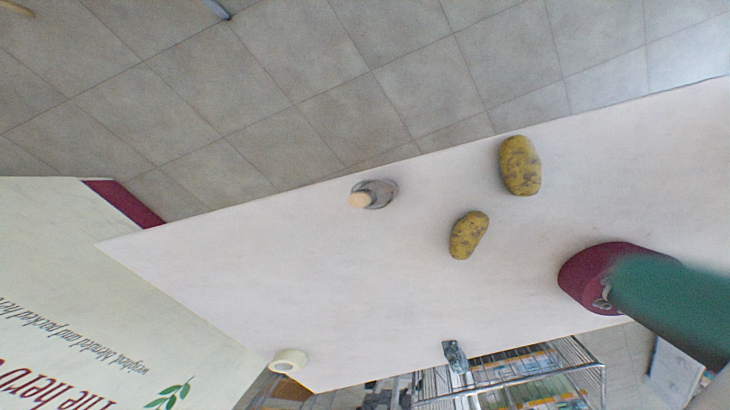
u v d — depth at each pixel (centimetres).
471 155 20.0
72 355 59.0
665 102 19.3
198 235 21.4
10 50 64.5
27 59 65.7
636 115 19.6
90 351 61.8
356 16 67.6
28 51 64.9
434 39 72.0
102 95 71.3
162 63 68.8
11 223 58.9
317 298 26.7
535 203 23.0
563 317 32.9
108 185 81.2
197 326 87.2
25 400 50.9
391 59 73.5
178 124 77.0
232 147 82.0
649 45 78.2
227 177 86.9
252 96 75.0
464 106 82.3
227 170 85.7
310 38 69.1
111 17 63.1
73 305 62.5
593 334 163.6
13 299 54.7
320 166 88.1
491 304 30.0
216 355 89.0
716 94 19.3
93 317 64.8
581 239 25.9
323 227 22.1
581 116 19.2
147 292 77.9
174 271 23.1
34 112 71.8
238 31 66.9
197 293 24.7
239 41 68.0
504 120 85.9
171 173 84.4
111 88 70.7
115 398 62.4
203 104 74.8
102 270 70.3
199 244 21.8
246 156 83.9
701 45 79.6
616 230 25.7
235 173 86.5
